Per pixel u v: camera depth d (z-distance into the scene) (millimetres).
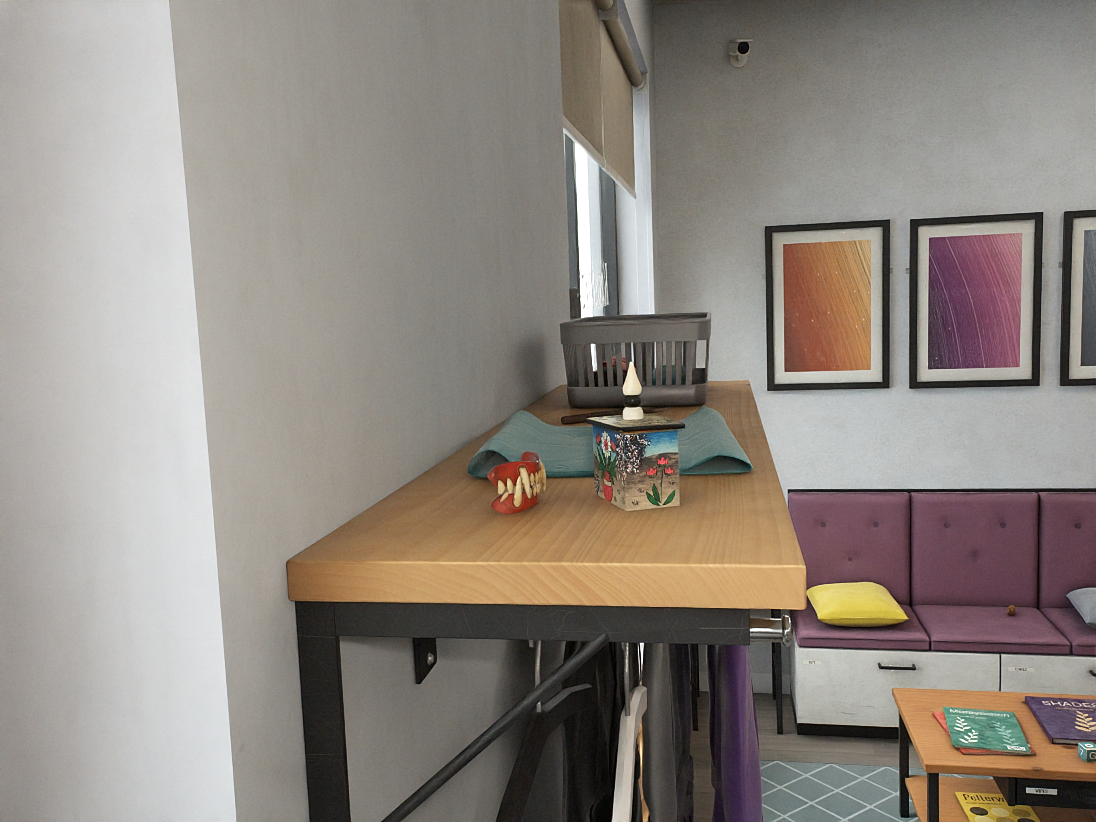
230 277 529
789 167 4149
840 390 4224
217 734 521
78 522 520
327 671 598
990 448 4148
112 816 538
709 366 4309
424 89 887
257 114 564
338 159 682
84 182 496
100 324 504
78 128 493
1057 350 4056
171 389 501
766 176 4170
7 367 516
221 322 518
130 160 490
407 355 823
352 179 708
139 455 509
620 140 3271
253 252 555
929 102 4025
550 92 1560
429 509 707
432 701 874
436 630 583
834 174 4122
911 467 4213
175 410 502
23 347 513
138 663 524
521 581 560
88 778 538
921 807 3173
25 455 521
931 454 4192
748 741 1092
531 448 893
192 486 506
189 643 517
